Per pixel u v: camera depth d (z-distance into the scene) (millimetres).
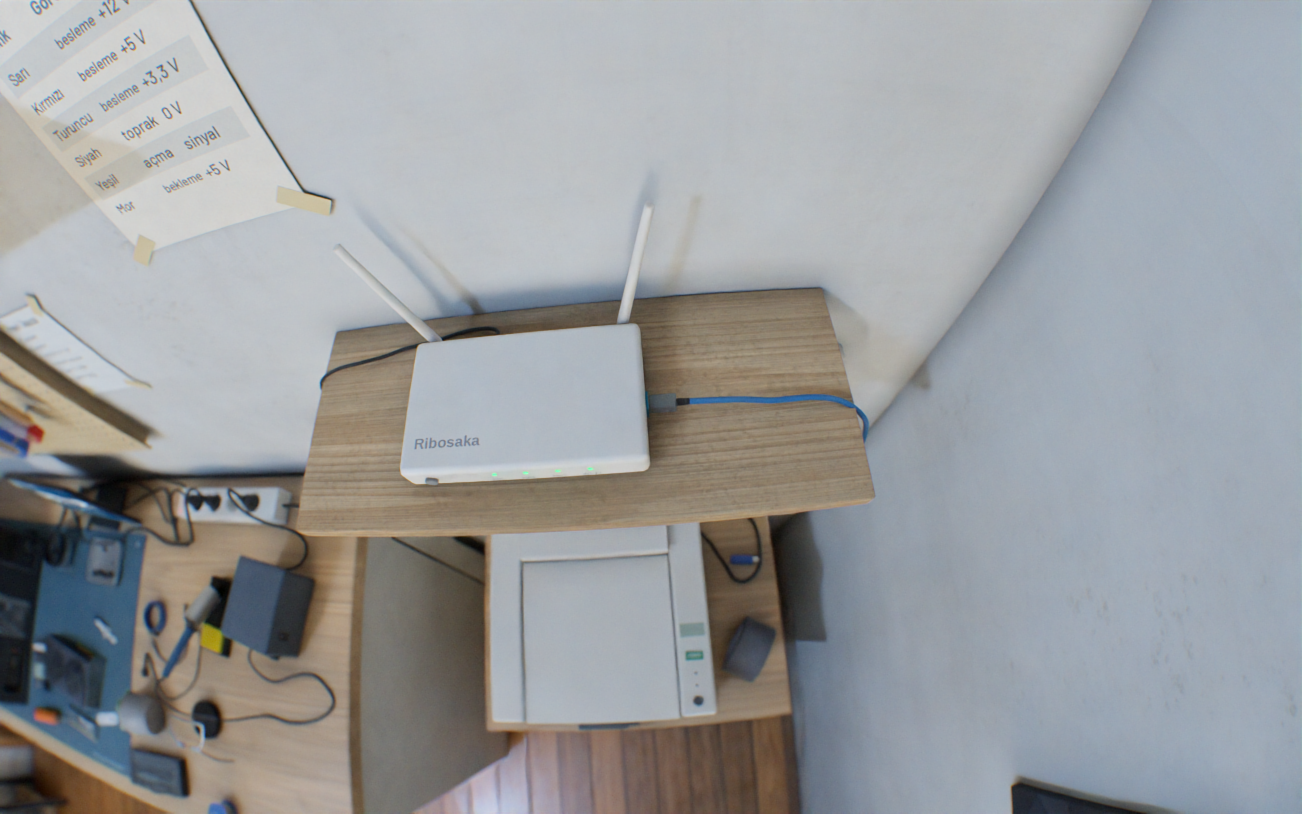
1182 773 193
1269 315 169
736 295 488
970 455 541
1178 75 195
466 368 423
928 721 611
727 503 399
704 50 273
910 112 310
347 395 456
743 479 408
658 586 825
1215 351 215
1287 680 134
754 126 325
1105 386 327
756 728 1383
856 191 380
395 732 796
